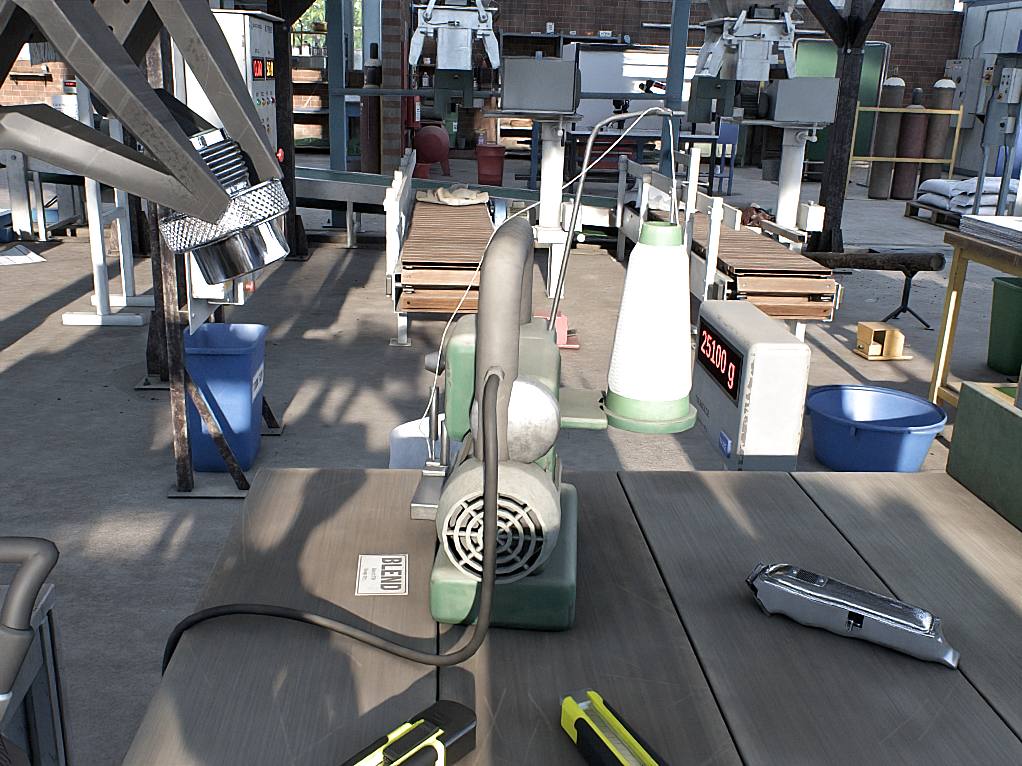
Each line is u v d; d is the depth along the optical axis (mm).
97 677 2046
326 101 14960
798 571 726
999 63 8270
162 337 3859
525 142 10984
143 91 281
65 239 7022
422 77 14716
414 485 936
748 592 762
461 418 755
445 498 626
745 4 4633
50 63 14534
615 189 11474
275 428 3469
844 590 705
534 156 10924
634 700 624
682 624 720
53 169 6789
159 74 2569
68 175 7304
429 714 569
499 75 14518
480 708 610
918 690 645
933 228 9202
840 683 650
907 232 8881
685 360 665
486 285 606
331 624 678
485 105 15135
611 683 640
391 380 4082
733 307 1366
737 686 642
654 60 10635
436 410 815
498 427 623
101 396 3756
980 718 619
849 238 8382
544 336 751
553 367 679
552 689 632
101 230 4652
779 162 13121
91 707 1950
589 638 691
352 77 14880
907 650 675
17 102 14667
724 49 4759
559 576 685
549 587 682
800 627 715
